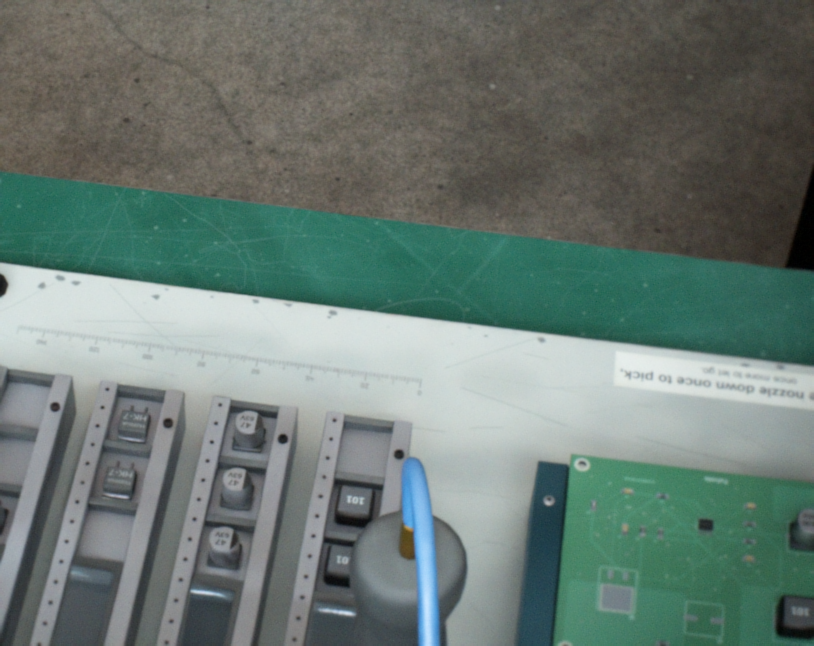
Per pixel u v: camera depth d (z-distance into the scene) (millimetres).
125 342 759
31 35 2010
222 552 667
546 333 779
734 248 1818
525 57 1986
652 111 1935
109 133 1919
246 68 1977
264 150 1903
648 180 1875
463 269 801
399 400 740
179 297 774
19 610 677
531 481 716
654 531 668
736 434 728
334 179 1878
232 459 699
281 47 1996
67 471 720
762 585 653
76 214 821
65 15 2030
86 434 705
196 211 822
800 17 2025
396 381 746
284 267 802
